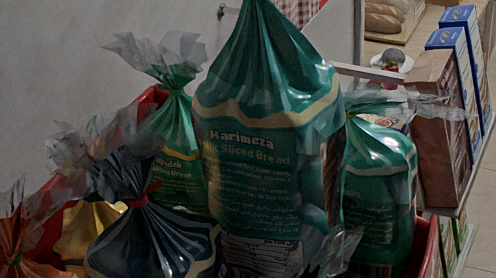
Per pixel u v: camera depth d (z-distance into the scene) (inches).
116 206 35.26
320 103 28.31
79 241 33.38
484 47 112.81
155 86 42.62
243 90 28.31
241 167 29.14
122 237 27.72
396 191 34.40
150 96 42.25
